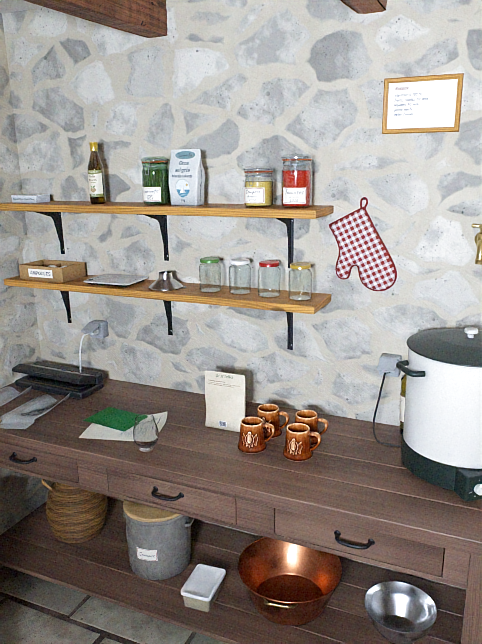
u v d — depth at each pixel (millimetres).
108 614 2477
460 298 1993
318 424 2219
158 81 2246
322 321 2220
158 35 2173
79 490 2497
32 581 2680
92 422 2265
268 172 2099
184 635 2361
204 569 2273
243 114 2142
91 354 2734
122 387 2613
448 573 1633
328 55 1969
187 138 2257
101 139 2416
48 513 2519
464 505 1692
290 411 2337
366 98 1954
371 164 2001
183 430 2190
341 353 2221
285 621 2063
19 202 2487
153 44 2216
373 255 2052
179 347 2520
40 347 2857
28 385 2588
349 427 2190
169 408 2385
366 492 1766
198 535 2590
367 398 2224
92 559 2446
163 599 2217
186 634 2366
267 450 2029
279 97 2072
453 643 1996
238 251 2290
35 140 2555
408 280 2049
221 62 2126
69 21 2338
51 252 2677
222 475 1874
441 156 1905
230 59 2110
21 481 2830
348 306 2163
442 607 2154
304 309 2013
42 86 2469
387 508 1684
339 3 1914
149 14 2066
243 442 2012
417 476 1813
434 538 1582
